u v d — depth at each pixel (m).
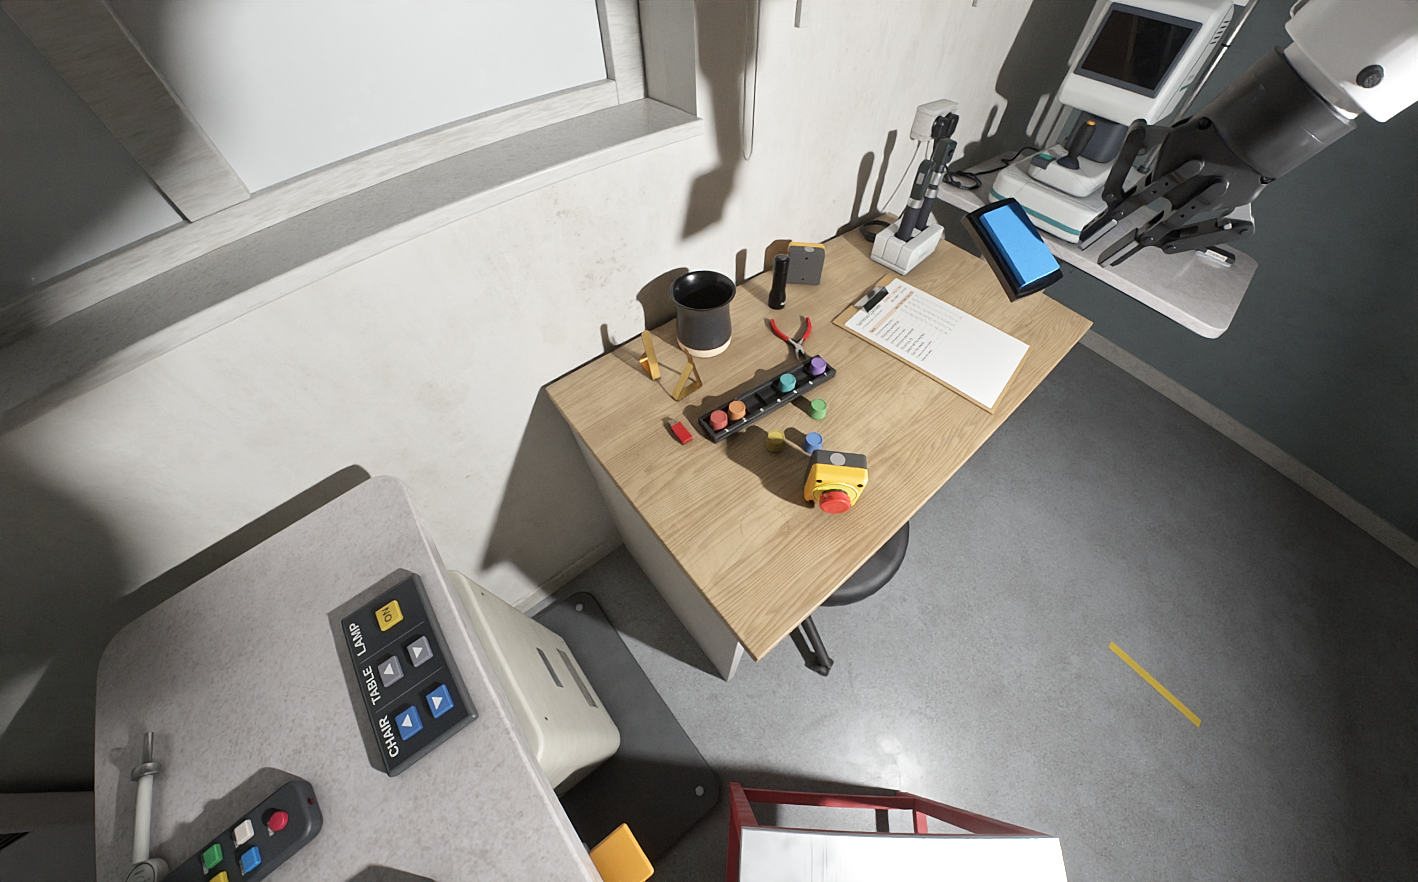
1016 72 1.030
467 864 0.323
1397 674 0.996
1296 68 0.203
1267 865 0.798
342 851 0.323
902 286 0.874
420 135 0.509
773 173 0.760
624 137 0.547
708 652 1.058
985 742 1.009
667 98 0.621
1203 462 1.460
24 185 0.318
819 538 0.574
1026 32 0.939
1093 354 1.797
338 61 0.422
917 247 0.860
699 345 0.741
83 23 0.278
